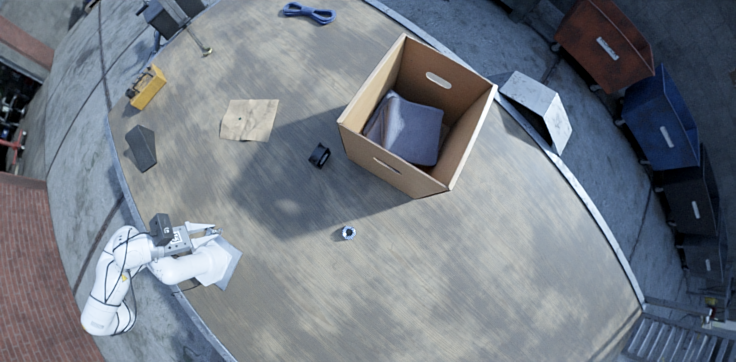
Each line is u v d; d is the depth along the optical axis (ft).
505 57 5.042
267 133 2.717
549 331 2.199
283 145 2.694
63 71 5.429
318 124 2.751
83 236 3.869
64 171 4.277
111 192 4.190
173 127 2.750
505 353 2.165
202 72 2.941
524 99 2.667
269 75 2.904
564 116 2.655
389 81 2.168
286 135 2.720
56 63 5.711
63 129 4.644
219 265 2.191
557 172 2.663
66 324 2.526
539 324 2.231
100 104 4.795
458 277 2.395
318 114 2.779
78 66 5.358
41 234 3.141
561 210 2.552
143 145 2.485
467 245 2.471
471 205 2.566
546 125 2.528
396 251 2.458
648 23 3.052
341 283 2.380
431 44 2.994
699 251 2.588
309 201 2.561
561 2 5.441
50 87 5.281
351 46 3.005
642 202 4.261
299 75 2.899
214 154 2.666
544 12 5.625
